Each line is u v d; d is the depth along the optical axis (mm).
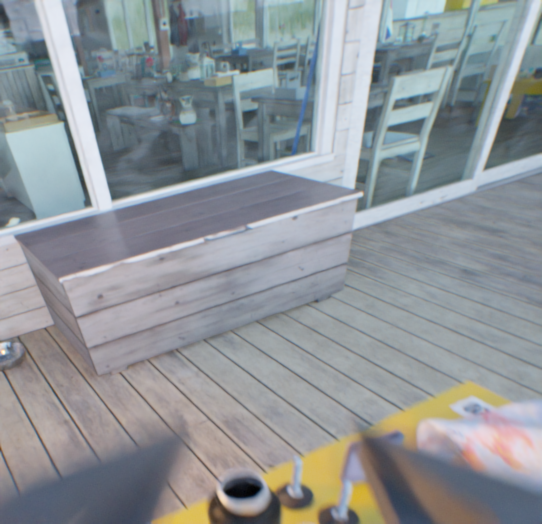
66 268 1680
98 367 1980
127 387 1987
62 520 74
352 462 604
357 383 1850
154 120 4810
